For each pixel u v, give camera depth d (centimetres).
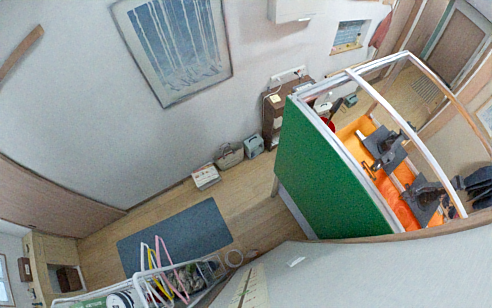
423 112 257.0
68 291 110.4
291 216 192.0
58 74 52.9
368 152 138.8
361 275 25.5
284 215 192.8
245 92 148.8
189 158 183.1
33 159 67.6
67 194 106.9
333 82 68.8
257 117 189.0
